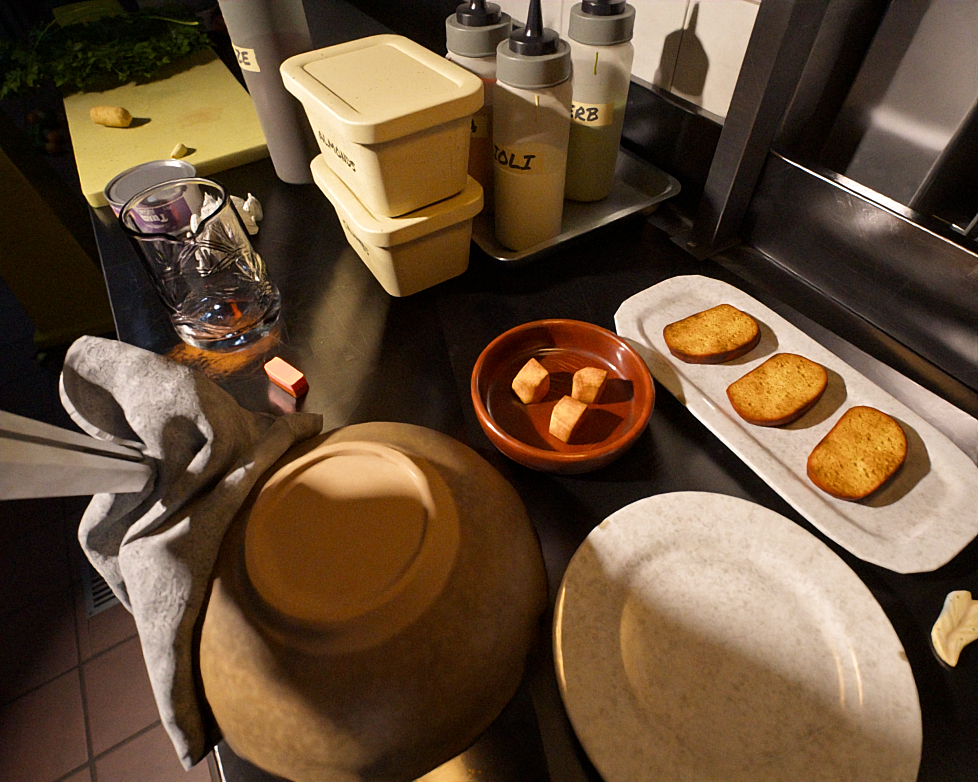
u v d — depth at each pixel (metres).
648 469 0.401
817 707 0.291
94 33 0.872
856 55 0.495
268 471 0.338
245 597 0.280
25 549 1.344
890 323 0.475
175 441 0.314
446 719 0.273
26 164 1.394
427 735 0.271
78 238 1.520
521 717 0.301
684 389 0.430
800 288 0.526
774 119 0.475
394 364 0.476
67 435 0.287
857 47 0.487
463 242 0.514
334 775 0.272
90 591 1.271
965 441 0.408
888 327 0.478
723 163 0.506
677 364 0.455
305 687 0.261
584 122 0.552
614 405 0.431
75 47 0.818
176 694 0.284
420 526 0.291
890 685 0.290
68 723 1.096
